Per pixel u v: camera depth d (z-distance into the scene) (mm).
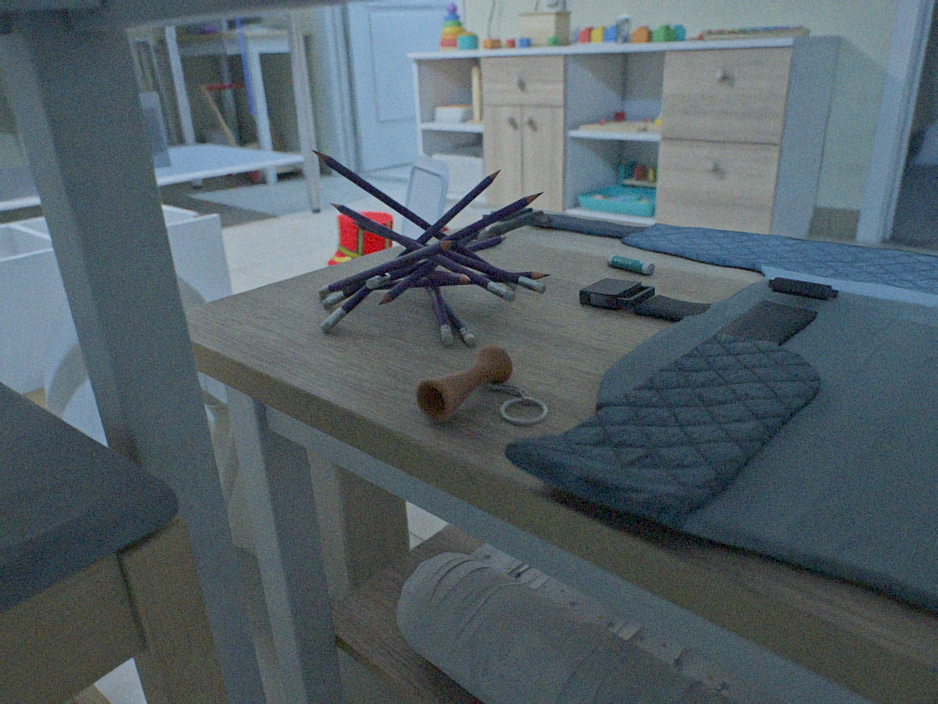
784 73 1944
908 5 2027
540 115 2509
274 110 4199
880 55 2120
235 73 4342
